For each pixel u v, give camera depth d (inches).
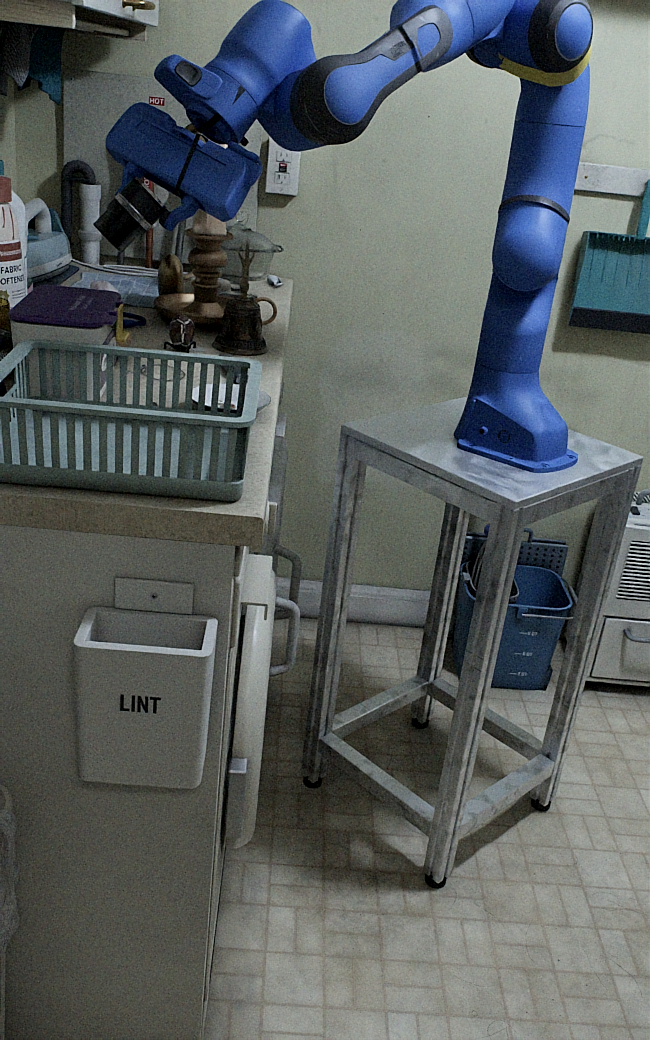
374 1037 60.41
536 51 53.12
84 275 81.95
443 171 86.66
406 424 69.22
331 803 79.31
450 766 67.75
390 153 85.95
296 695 92.44
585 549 103.07
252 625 54.60
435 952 66.83
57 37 75.36
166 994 54.66
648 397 95.94
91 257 87.14
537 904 71.80
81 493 42.33
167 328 69.30
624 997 65.14
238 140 48.27
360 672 97.18
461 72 83.24
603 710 95.71
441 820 70.00
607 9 81.33
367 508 100.69
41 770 47.81
